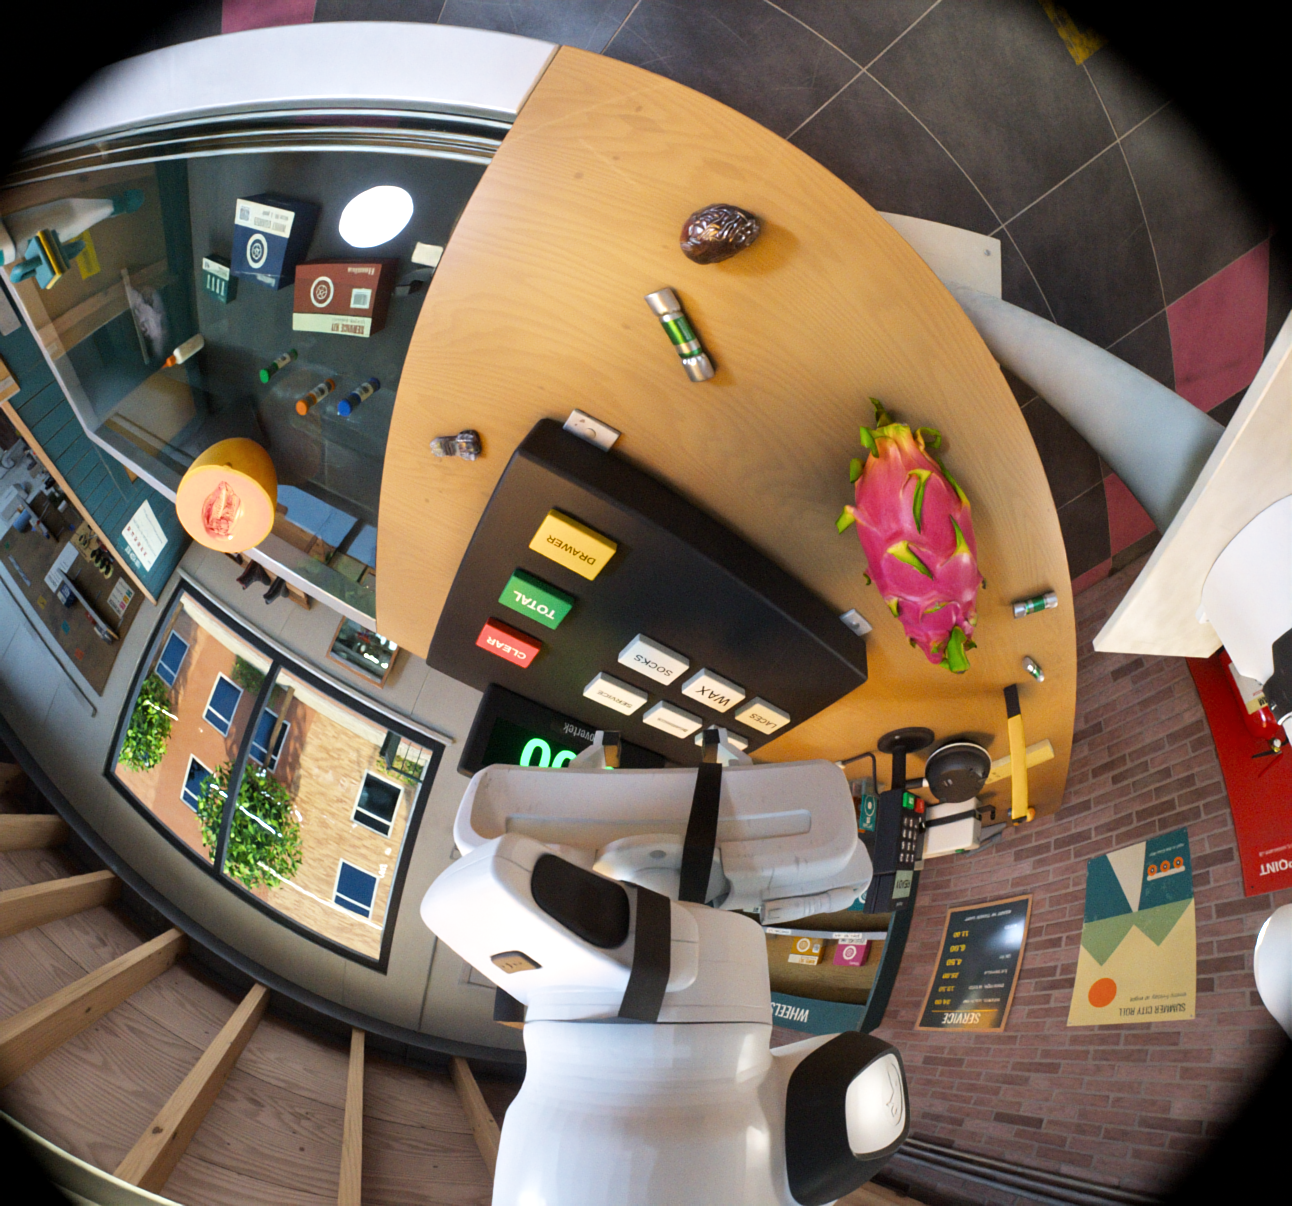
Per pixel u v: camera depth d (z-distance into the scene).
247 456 0.204
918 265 0.070
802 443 0.190
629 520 0.222
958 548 0.131
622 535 0.229
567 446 0.212
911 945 1.077
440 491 0.282
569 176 0.075
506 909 0.088
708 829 0.158
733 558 0.247
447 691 2.261
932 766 0.431
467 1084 0.919
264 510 0.260
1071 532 0.727
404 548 0.354
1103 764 0.580
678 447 0.216
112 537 0.592
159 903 0.578
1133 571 0.540
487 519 0.228
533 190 0.083
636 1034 0.070
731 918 0.112
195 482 0.172
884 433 0.146
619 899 0.103
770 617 0.260
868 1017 0.858
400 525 0.325
